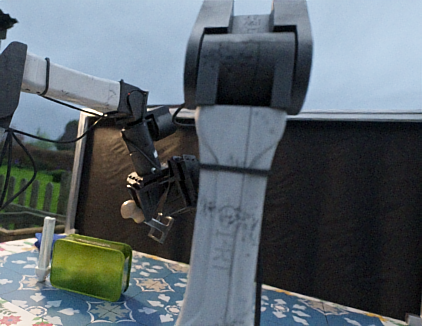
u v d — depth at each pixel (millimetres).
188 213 1071
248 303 195
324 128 890
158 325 571
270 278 914
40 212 2244
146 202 612
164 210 586
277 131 198
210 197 208
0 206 430
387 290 776
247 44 207
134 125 586
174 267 986
